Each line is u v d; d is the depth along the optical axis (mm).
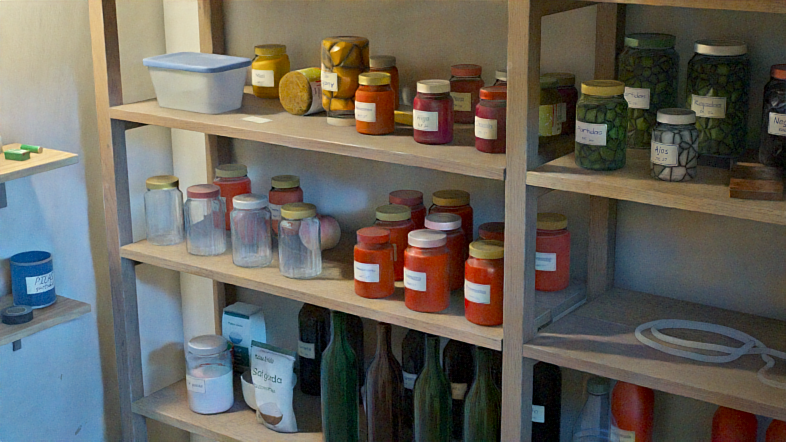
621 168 2021
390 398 2494
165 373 3097
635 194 1905
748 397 1882
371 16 2558
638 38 2114
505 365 2127
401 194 2511
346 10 2591
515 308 2087
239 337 2836
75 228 2784
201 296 3057
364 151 2192
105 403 2944
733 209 1818
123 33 2809
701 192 1875
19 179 2636
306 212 2395
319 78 2440
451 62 2471
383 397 2491
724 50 2015
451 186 2543
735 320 2191
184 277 3077
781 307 2192
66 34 2677
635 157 2093
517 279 2070
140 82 2875
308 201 2779
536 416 2415
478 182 2502
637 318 2205
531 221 2052
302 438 2565
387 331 2735
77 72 2718
